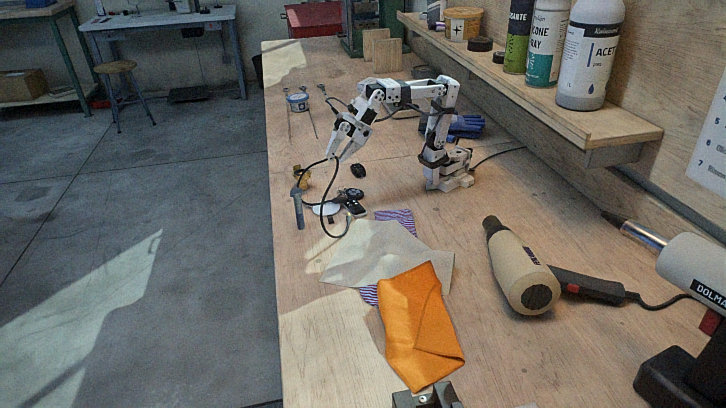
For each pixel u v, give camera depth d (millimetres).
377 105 869
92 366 1788
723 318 503
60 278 2243
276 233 942
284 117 1483
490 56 1196
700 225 759
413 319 717
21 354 1852
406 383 629
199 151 3413
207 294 2105
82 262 2343
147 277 2223
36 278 2251
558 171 1098
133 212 2729
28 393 1696
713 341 507
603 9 761
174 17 3912
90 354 1838
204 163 3241
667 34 741
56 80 4421
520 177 1095
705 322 519
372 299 763
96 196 2908
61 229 2607
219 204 2766
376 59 1811
